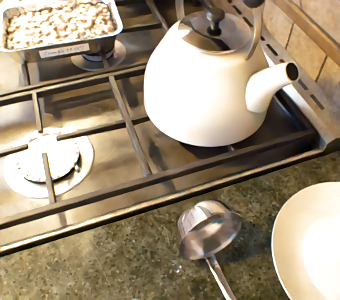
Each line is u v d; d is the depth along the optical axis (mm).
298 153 563
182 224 397
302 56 628
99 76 594
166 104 476
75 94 630
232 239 441
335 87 569
